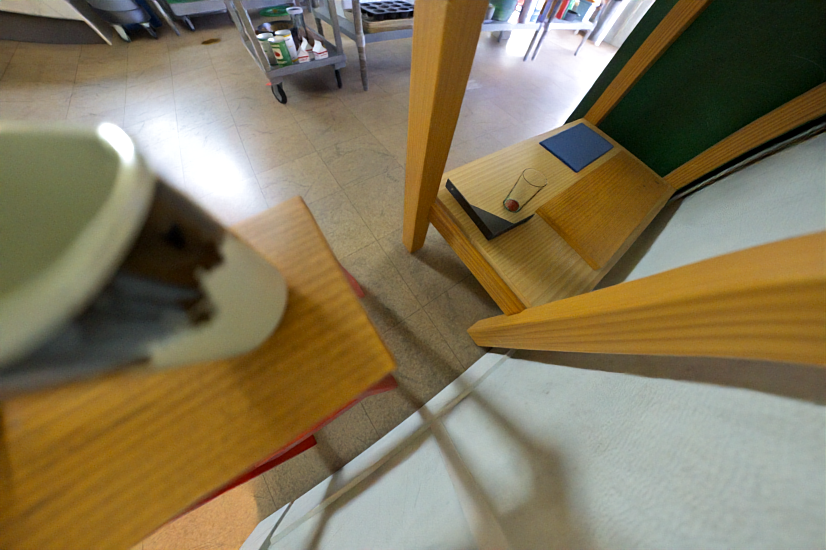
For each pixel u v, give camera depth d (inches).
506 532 5.40
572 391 9.13
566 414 8.16
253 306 3.06
